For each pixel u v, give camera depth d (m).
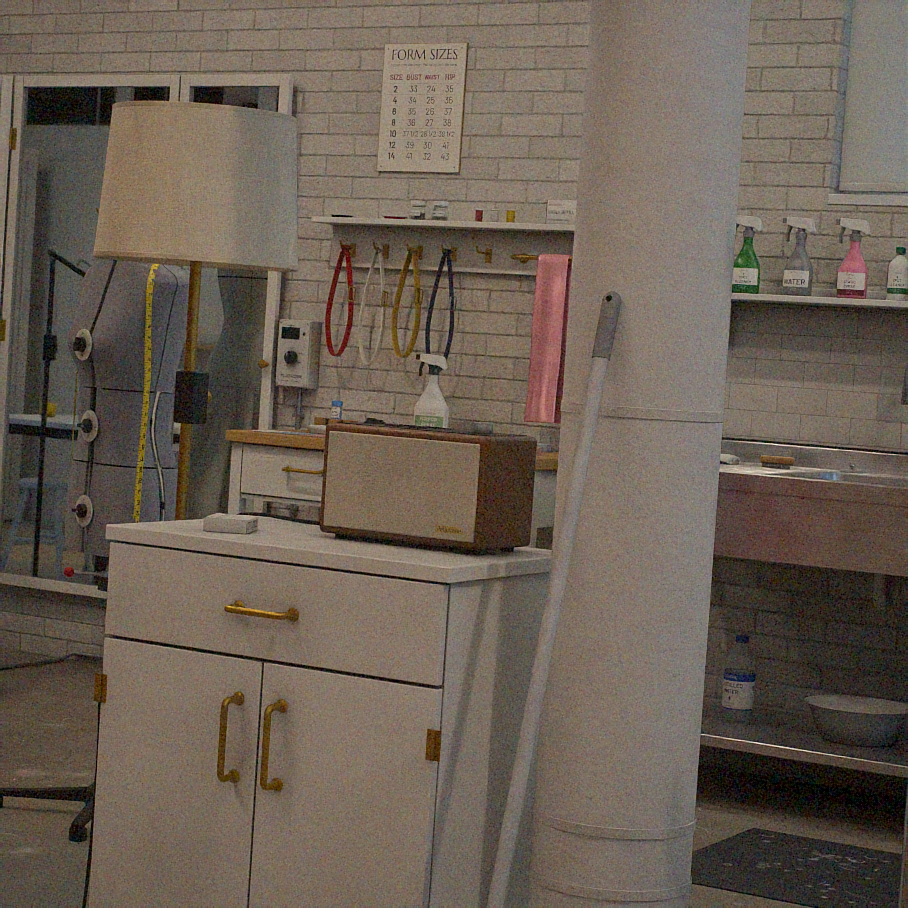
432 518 3.403
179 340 5.166
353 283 7.085
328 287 7.133
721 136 3.155
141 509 5.112
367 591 3.248
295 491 6.605
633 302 3.141
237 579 3.367
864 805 6.035
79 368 5.220
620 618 3.159
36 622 7.767
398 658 3.222
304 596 3.305
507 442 3.411
